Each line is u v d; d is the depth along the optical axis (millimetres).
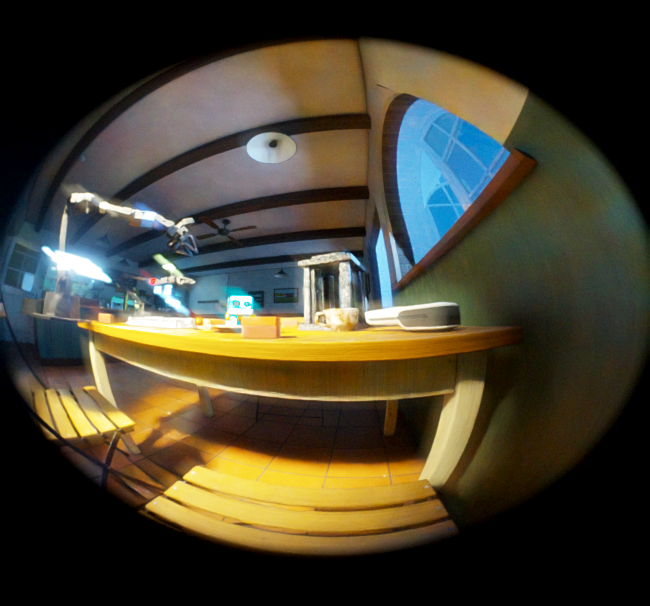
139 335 264
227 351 233
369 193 1930
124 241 2541
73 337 946
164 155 979
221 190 1850
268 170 1614
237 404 1148
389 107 508
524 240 208
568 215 99
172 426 632
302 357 219
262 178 1744
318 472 444
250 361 276
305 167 1616
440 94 139
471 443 258
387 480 355
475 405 203
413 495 96
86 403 171
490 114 93
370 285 3226
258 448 608
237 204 2163
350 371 255
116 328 281
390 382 243
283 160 1009
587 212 63
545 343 171
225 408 1046
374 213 2067
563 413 77
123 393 812
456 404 211
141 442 365
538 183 124
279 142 899
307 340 243
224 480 130
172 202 1853
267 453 572
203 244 3404
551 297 166
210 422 800
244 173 1608
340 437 754
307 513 74
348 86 502
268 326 271
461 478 187
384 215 1381
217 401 1150
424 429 584
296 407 1180
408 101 398
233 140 980
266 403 1226
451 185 755
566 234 116
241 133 954
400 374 244
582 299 106
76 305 231
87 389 242
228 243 3399
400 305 1209
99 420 142
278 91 534
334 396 249
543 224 154
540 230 165
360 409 1123
